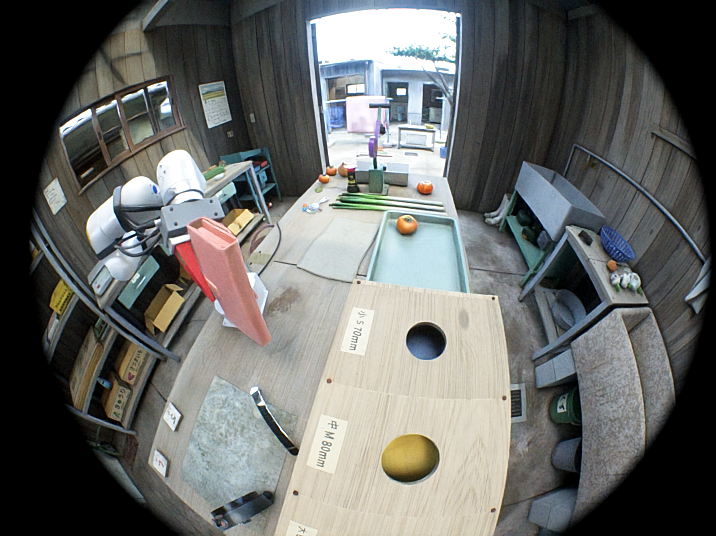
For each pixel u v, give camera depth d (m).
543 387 0.783
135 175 0.790
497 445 0.157
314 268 0.602
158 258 1.164
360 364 0.273
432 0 0.731
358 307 0.348
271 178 2.486
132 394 0.510
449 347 0.284
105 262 0.155
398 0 0.792
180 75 0.793
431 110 7.827
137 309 0.911
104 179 0.500
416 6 0.823
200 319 1.243
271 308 0.503
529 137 1.426
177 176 0.203
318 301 0.521
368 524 0.090
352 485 0.139
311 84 1.549
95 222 0.118
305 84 1.551
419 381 0.249
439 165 3.435
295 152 2.164
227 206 2.012
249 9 0.793
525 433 0.618
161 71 0.580
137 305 0.916
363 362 0.276
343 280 0.566
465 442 0.172
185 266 0.214
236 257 0.175
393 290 0.372
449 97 3.300
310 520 0.089
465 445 0.169
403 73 5.452
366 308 0.346
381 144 4.610
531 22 0.552
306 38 1.159
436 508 0.102
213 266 0.183
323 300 0.524
